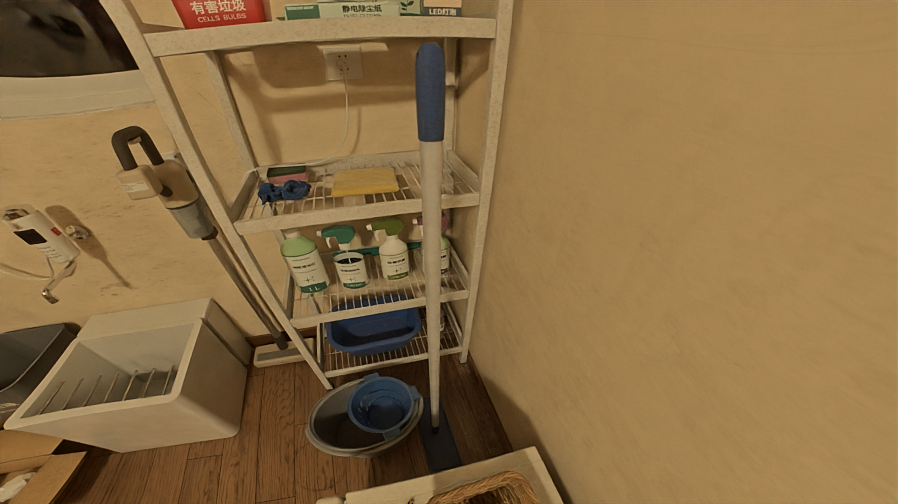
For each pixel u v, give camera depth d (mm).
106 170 694
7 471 870
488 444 1040
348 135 821
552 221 521
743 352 248
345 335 1258
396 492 547
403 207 677
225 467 940
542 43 422
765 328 227
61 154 633
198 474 913
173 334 1000
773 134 193
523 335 729
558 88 420
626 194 354
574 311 510
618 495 454
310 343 1309
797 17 164
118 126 634
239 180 827
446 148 892
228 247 971
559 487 669
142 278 957
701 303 286
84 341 911
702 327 288
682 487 327
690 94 246
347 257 944
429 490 551
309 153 828
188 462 941
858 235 162
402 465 981
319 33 407
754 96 197
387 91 762
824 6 155
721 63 211
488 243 830
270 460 972
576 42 358
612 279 408
